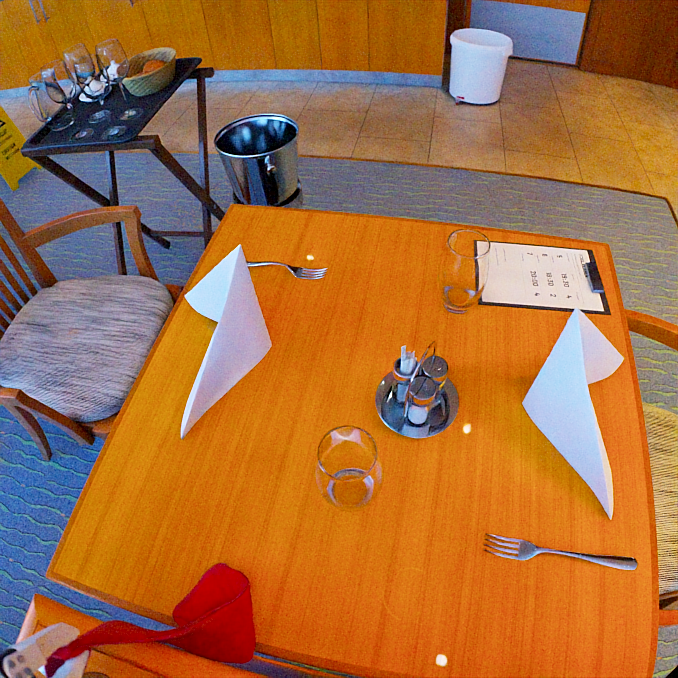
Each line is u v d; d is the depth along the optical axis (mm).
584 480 563
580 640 443
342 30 2672
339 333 739
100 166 2556
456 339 718
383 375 686
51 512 1317
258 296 799
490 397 651
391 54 2732
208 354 603
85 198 2359
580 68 3050
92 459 1428
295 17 2659
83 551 544
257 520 565
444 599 492
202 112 1400
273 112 2778
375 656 459
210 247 887
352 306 772
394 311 760
